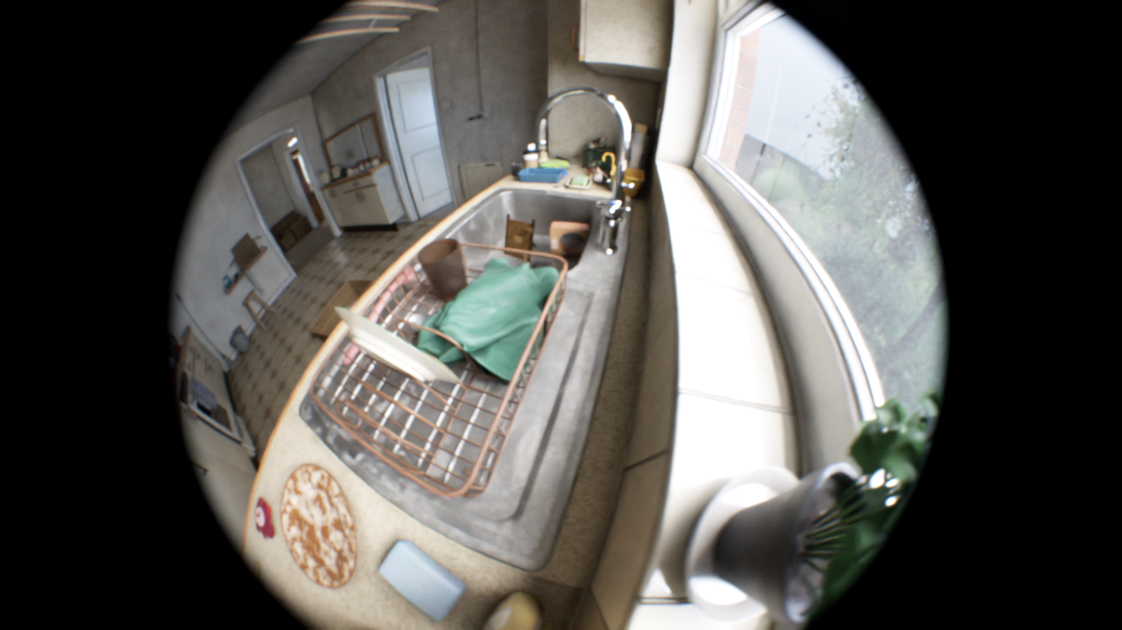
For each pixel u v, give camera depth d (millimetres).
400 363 215
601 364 351
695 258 277
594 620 104
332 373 329
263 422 917
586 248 541
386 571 137
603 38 416
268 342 1421
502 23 776
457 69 1132
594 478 256
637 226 628
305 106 1047
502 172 1864
